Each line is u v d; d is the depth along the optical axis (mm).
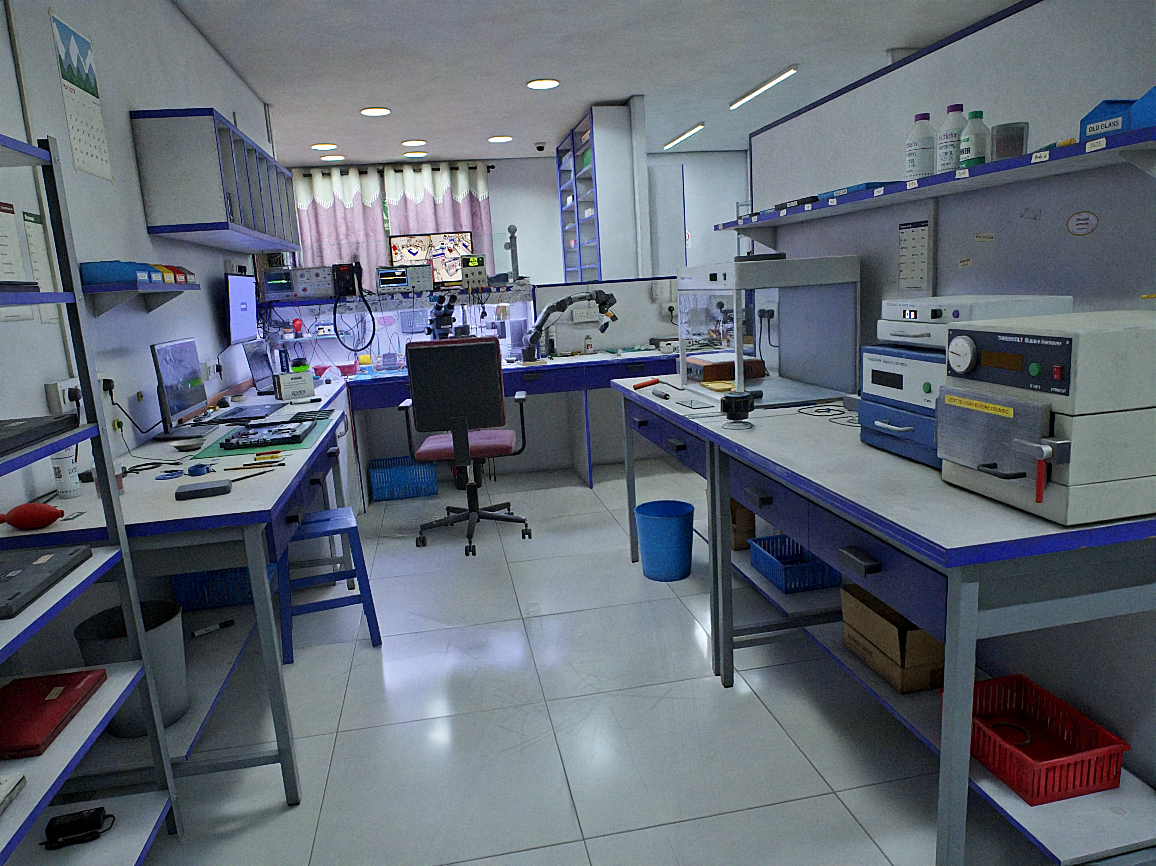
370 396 4254
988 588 1206
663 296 5054
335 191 8064
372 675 2506
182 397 2704
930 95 2028
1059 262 1663
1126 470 1152
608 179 6129
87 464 2248
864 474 1537
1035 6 1650
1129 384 1125
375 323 4759
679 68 5231
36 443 1384
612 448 5181
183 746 1873
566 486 4690
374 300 4734
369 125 6369
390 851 1701
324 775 1991
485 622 2853
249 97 4943
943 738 1230
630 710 2209
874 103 2284
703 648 2548
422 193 8309
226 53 4264
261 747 2133
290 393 3595
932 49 1996
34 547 1661
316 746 2124
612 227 6204
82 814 1650
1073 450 1128
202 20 3737
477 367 3422
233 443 2440
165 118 2853
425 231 8394
